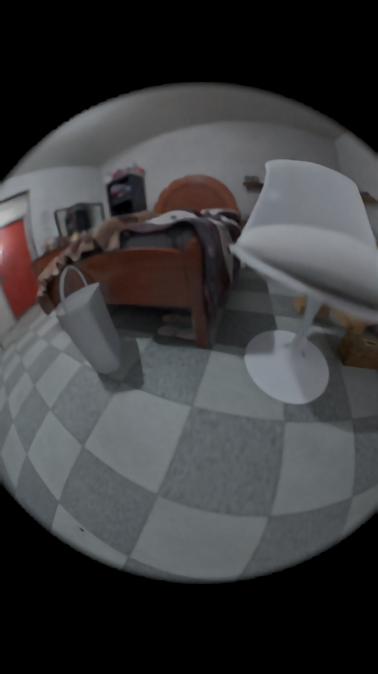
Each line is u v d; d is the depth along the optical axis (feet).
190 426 1.271
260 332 2.261
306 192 0.900
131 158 3.827
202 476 0.884
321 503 0.379
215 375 1.728
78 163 2.379
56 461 0.705
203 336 1.918
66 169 2.134
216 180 4.452
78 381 1.677
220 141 2.886
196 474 0.901
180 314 2.692
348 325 2.039
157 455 1.038
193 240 1.199
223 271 2.109
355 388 1.209
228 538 0.349
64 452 0.843
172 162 4.097
